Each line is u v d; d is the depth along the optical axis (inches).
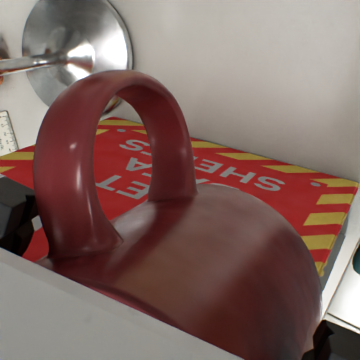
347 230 19.53
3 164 16.01
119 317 2.71
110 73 5.25
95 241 4.54
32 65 19.40
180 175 6.79
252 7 18.72
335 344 4.21
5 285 2.60
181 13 19.87
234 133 20.31
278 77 19.02
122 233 5.12
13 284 2.63
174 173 6.83
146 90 6.02
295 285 5.94
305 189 17.45
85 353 2.35
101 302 2.81
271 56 18.92
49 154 4.52
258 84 19.40
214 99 20.27
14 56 23.64
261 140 19.94
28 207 4.73
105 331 2.56
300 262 6.55
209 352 2.75
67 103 4.76
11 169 15.74
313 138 19.11
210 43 19.72
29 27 22.29
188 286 4.31
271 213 7.02
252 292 4.91
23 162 16.36
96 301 2.79
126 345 2.51
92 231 4.51
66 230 4.51
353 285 51.46
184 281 4.35
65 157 4.46
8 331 2.30
